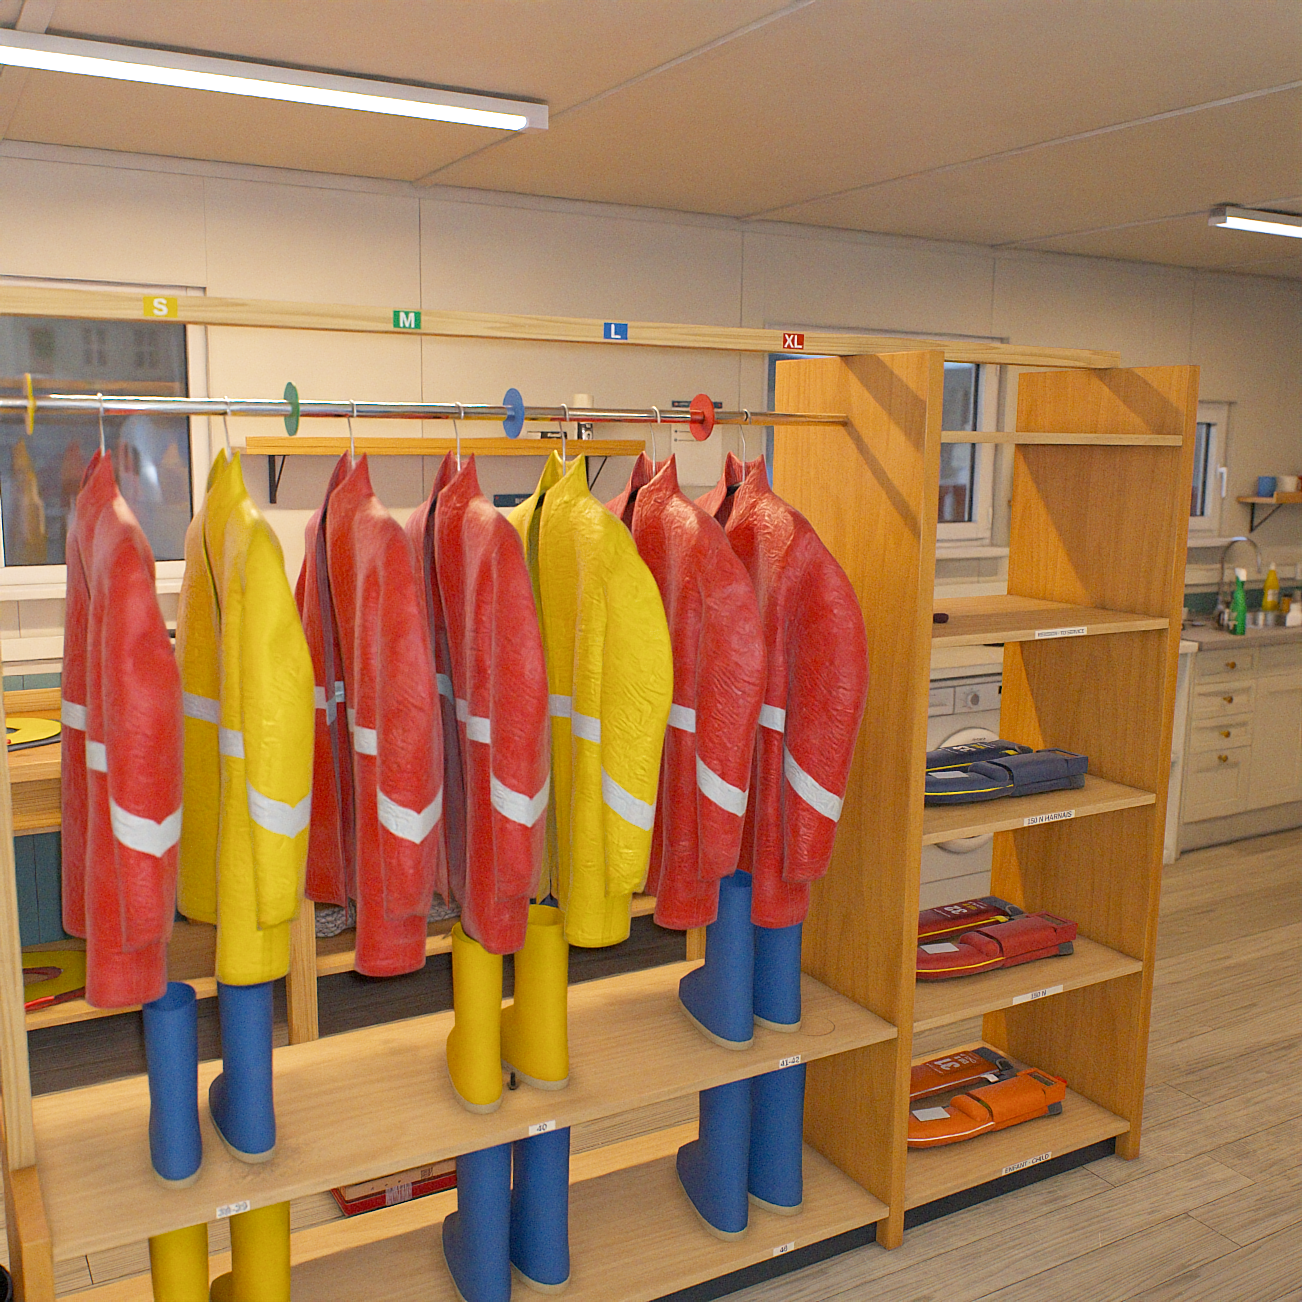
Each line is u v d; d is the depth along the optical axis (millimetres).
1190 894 4999
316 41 2617
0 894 2026
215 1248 2755
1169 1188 3018
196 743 2273
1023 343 5400
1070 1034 3264
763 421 2608
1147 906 3033
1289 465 6350
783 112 3150
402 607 2011
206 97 3063
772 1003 2672
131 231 3706
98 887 1928
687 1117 3317
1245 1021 3900
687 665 2364
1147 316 5730
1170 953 4417
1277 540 6386
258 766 1932
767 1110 2711
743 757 2321
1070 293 5489
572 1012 2751
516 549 2127
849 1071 2852
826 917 2888
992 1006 2826
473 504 2239
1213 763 5445
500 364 4303
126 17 2472
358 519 2145
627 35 2558
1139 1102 3119
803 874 2466
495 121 3016
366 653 2084
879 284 5002
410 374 4160
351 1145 2224
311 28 2533
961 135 3361
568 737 2452
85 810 2187
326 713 2293
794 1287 2653
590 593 2272
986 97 2985
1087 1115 3146
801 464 2856
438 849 2518
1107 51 2617
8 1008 2055
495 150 3553
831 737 2416
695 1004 2685
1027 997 2876
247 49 2675
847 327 4981
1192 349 5900
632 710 2217
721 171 3860
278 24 2509
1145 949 3048
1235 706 5462
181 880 2333
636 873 2262
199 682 2257
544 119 3061
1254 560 6322
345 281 4019
